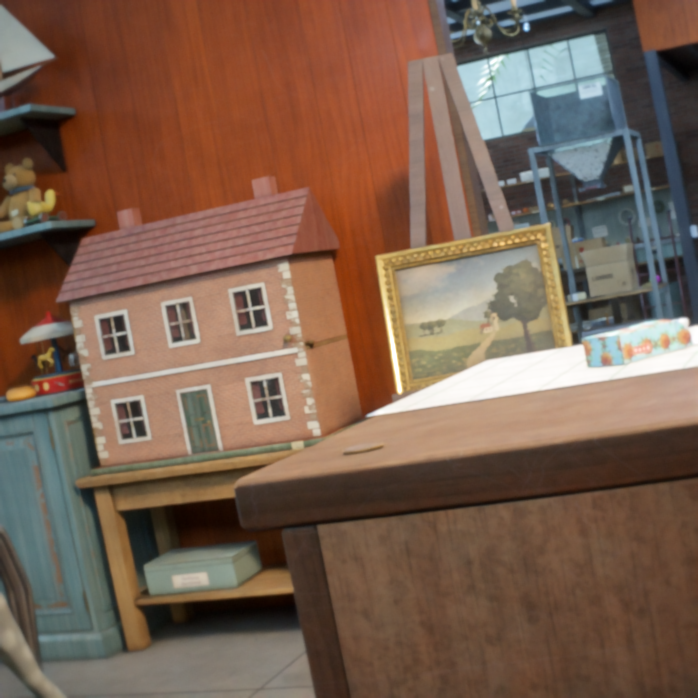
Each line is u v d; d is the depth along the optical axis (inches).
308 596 27.53
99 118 165.52
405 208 152.01
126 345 150.61
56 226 158.40
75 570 152.46
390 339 129.63
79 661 152.29
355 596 27.18
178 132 161.59
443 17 149.81
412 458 26.53
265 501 27.67
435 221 150.87
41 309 171.36
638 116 509.91
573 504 25.32
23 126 167.11
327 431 144.66
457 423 30.88
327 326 149.65
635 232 513.20
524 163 528.43
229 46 158.03
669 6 395.33
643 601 24.99
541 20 518.33
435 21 148.34
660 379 31.84
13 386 174.20
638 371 34.34
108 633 153.20
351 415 151.94
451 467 26.11
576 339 527.56
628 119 511.57
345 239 155.02
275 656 140.09
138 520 164.75
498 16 490.36
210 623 160.84
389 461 26.72
